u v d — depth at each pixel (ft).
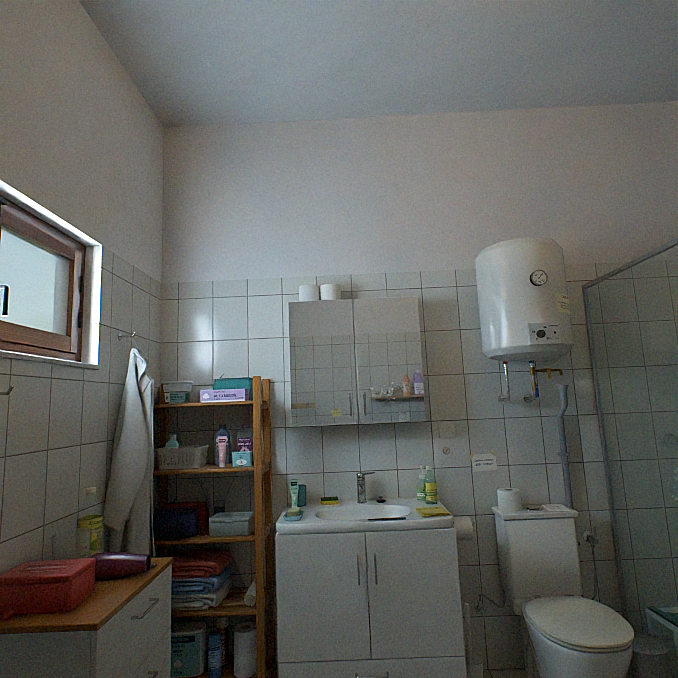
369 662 6.321
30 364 5.016
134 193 7.757
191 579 7.121
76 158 6.079
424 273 8.662
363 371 7.890
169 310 8.651
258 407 7.378
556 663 5.958
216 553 7.603
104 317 6.608
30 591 4.244
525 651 7.452
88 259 6.595
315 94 8.421
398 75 8.022
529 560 7.323
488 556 7.907
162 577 5.389
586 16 6.936
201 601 7.105
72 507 5.653
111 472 6.404
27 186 5.096
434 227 8.791
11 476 4.662
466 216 8.812
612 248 8.665
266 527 7.664
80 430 5.894
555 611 6.450
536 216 8.785
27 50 5.198
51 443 5.310
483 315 7.654
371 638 6.365
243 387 8.027
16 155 4.944
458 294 8.591
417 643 6.344
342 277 8.681
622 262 8.621
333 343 7.971
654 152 8.930
